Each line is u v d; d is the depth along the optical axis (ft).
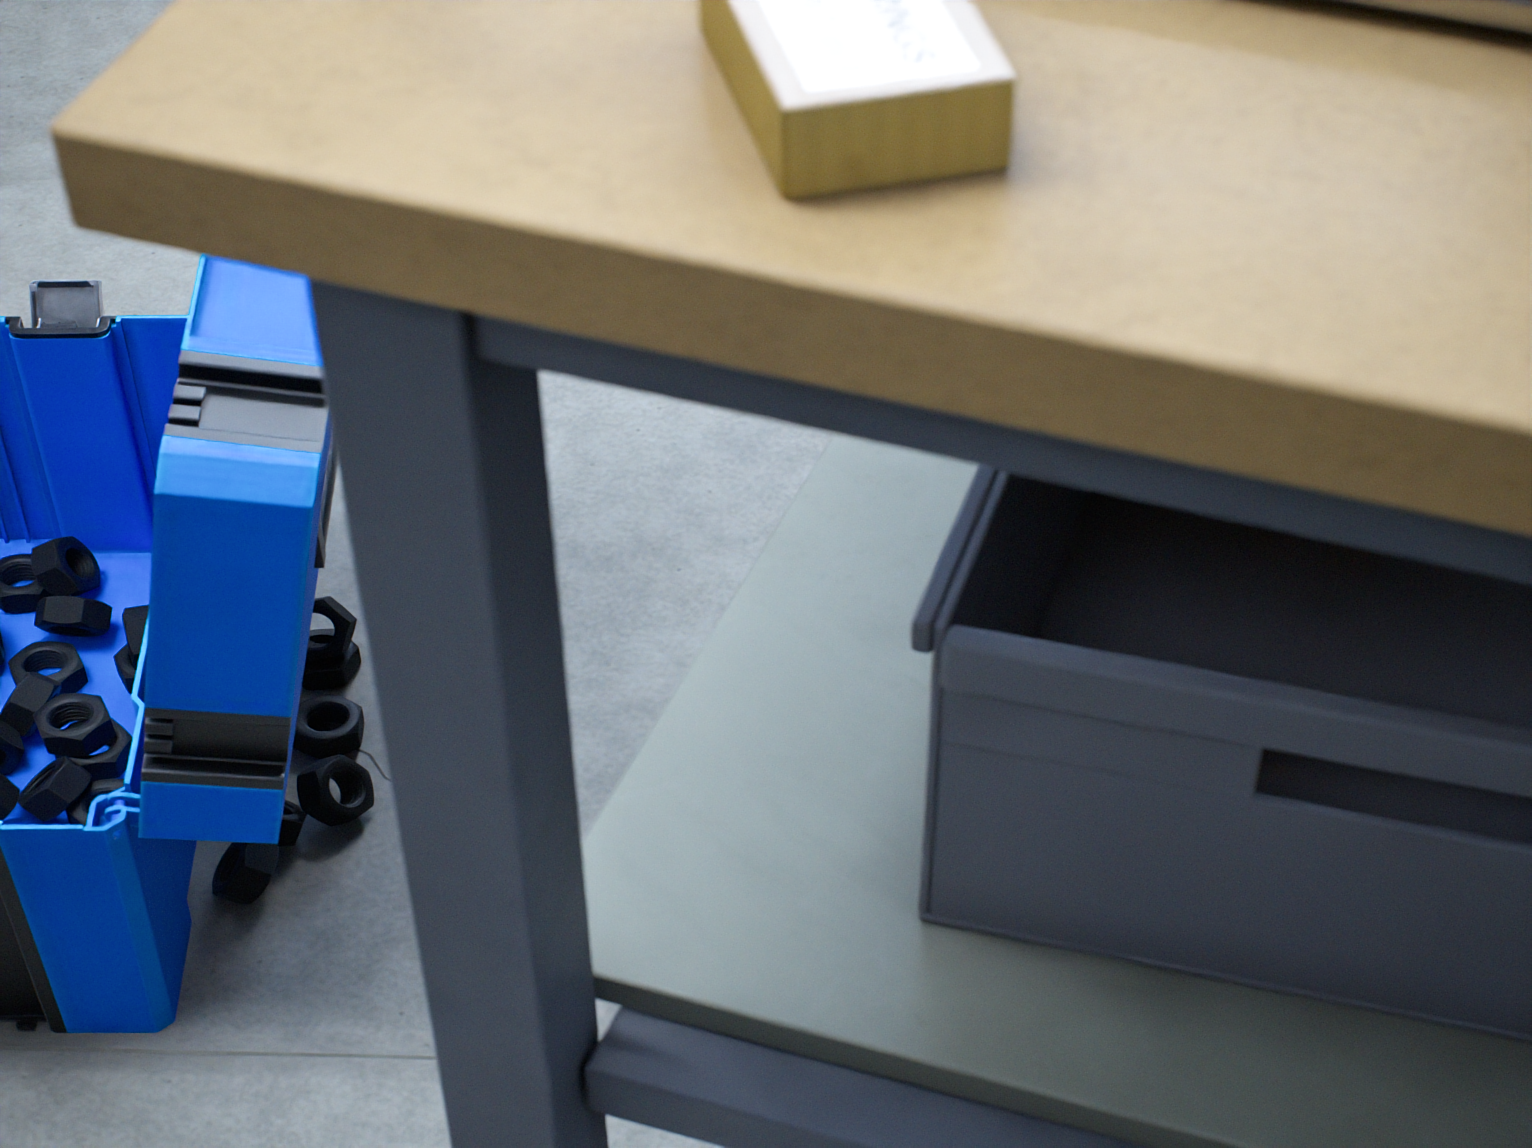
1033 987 3.434
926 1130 3.362
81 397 5.556
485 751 2.902
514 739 2.890
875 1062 3.396
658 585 5.807
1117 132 2.275
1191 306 2.125
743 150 2.264
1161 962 3.440
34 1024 5.040
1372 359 2.081
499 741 2.882
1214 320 2.113
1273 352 2.088
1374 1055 3.359
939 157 2.214
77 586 5.705
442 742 2.915
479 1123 3.471
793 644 3.833
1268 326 2.108
